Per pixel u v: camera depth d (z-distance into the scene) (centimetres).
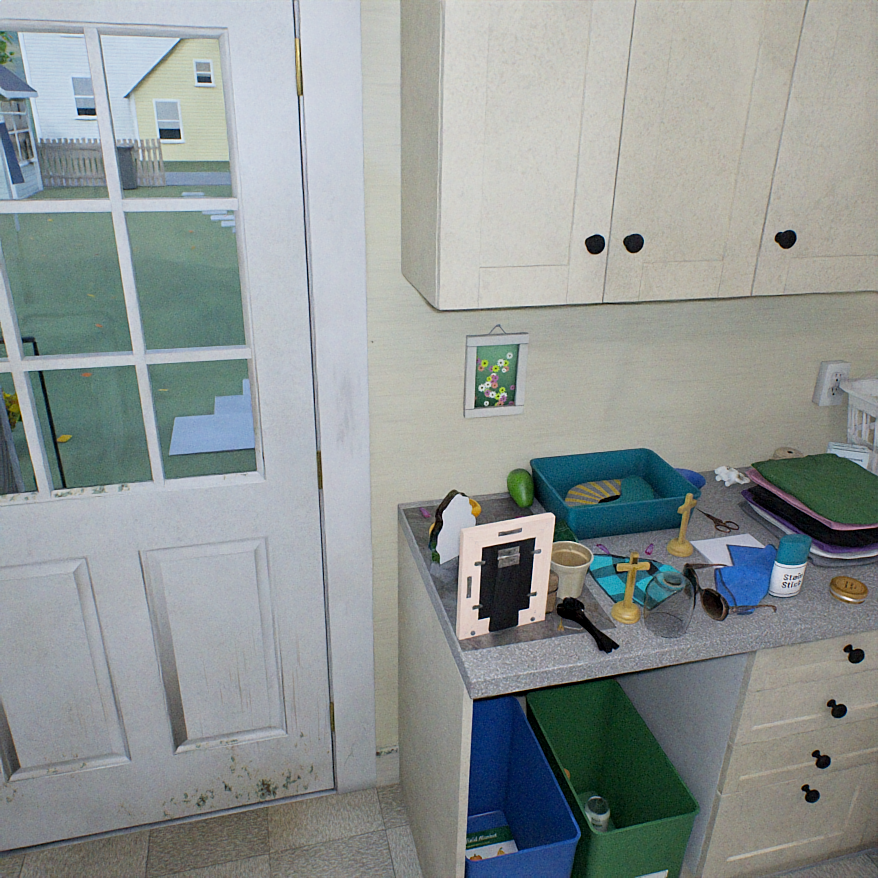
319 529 176.9
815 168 135.9
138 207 140.2
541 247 129.2
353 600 185.3
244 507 169.8
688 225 134.3
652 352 179.7
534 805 181.4
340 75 137.4
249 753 199.1
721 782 160.2
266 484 168.8
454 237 123.9
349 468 170.3
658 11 117.4
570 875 161.2
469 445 177.7
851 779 170.5
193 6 129.1
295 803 208.1
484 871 151.9
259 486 168.6
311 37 133.8
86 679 178.1
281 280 151.4
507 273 128.7
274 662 190.8
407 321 161.5
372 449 171.8
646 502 163.3
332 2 132.4
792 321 186.0
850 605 145.1
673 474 177.6
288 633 186.7
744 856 172.8
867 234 144.3
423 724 170.0
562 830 164.8
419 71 126.8
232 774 200.6
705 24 120.7
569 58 117.7
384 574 186.6
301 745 202.5
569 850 155.9
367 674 195.8
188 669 184.0
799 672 150.5
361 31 137.0
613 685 198.1
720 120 127.8
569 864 158.2
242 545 174.9
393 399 168.1
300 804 207.9
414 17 127.1
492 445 179.2
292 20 133.6
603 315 172.5
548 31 115.3
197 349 154.8
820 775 166.8
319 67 136.0
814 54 126.4
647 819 184.7
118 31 128.7
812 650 150.0
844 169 137.4
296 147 142.1
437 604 144.7
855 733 163.6
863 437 185.0
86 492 160.2
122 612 172.9
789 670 149.9
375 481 175.4
